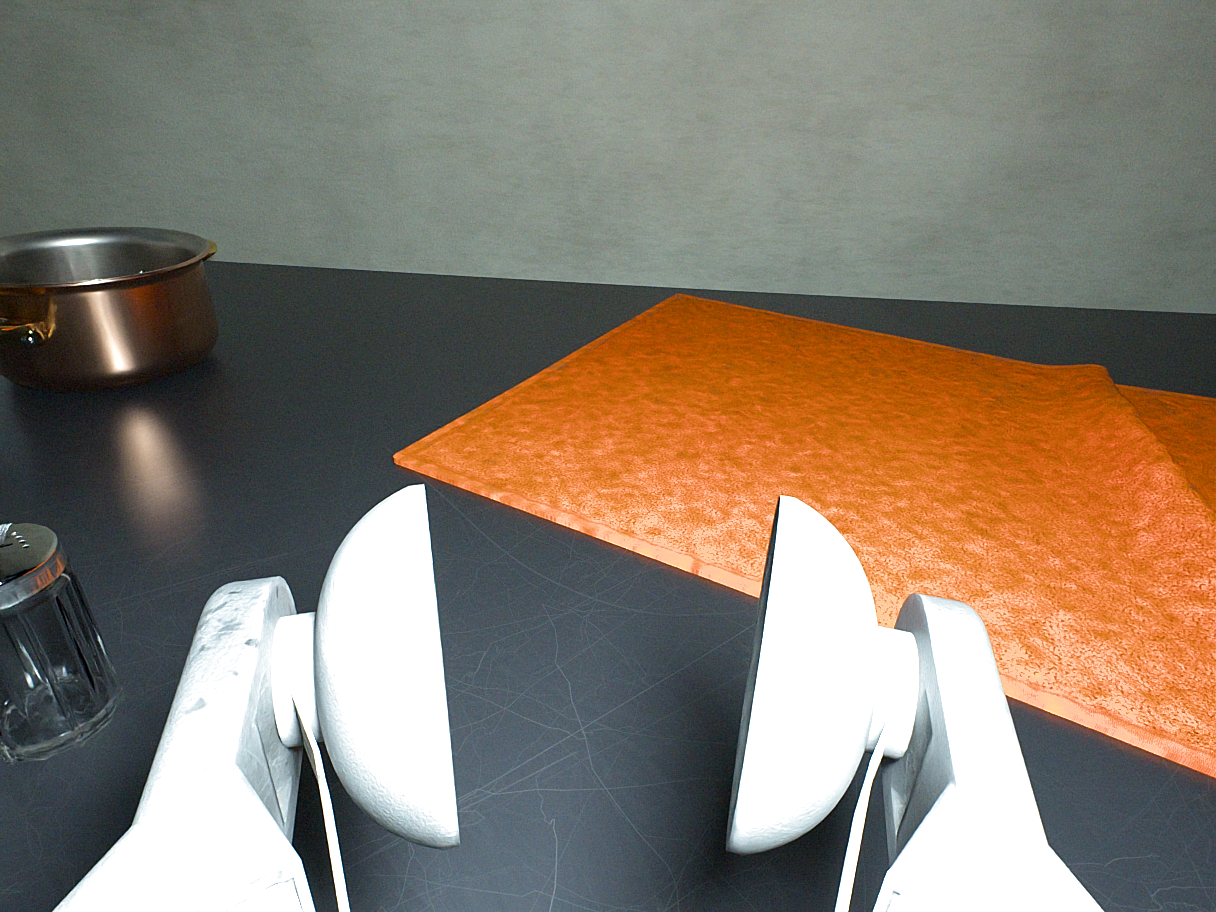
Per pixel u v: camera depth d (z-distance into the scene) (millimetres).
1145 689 326
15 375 525
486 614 355
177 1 850
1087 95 822
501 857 251
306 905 55
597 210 924
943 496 461
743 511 437
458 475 460
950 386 615
